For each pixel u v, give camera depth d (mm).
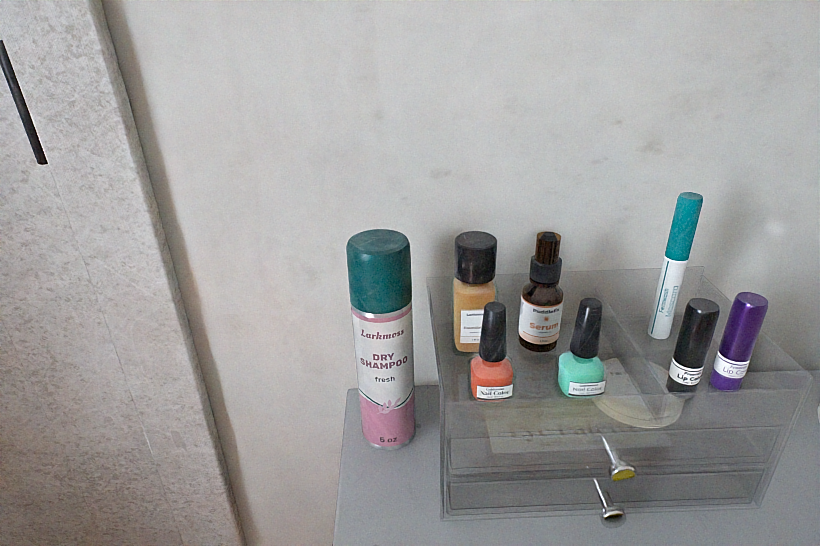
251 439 595
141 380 528
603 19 404
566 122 440
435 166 454
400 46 408
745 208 482
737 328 371
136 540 670
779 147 456
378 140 442
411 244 488
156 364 520
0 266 486
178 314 495
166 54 406
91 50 386
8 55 387
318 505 650
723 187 472
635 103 434
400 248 388
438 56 412
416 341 540
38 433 589
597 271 508
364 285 393
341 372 555
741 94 434
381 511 416
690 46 415
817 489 425
